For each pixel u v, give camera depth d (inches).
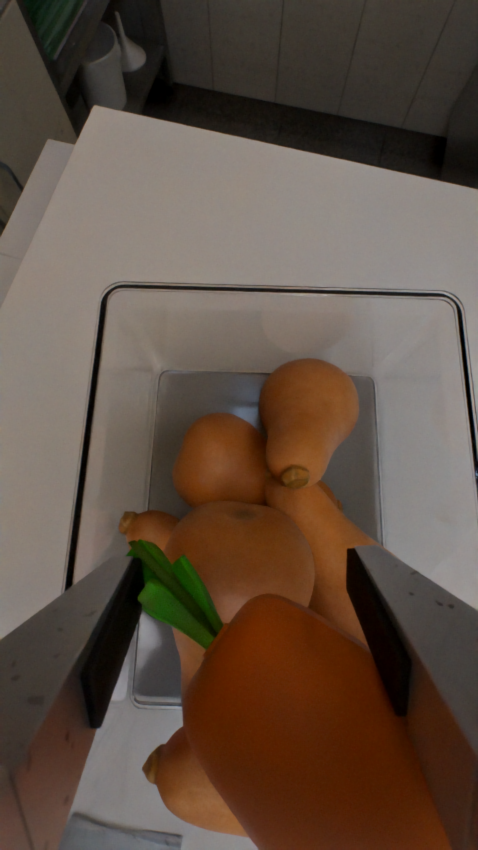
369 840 2.23
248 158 14.15
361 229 13.46
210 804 5.25
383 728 2.54
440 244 13.32
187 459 8.70
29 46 27.99
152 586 3.23
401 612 2.65
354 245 13.31
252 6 47.13
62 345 12.42
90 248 13.26
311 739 2.46
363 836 2.24
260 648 2.79
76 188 13.83
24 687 2.19
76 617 2.77
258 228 13.46
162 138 14.35
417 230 13.45
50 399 12.00
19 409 11.93
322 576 7.38
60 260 13.14
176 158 14.14
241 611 3.23
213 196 13.76
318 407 8.26
